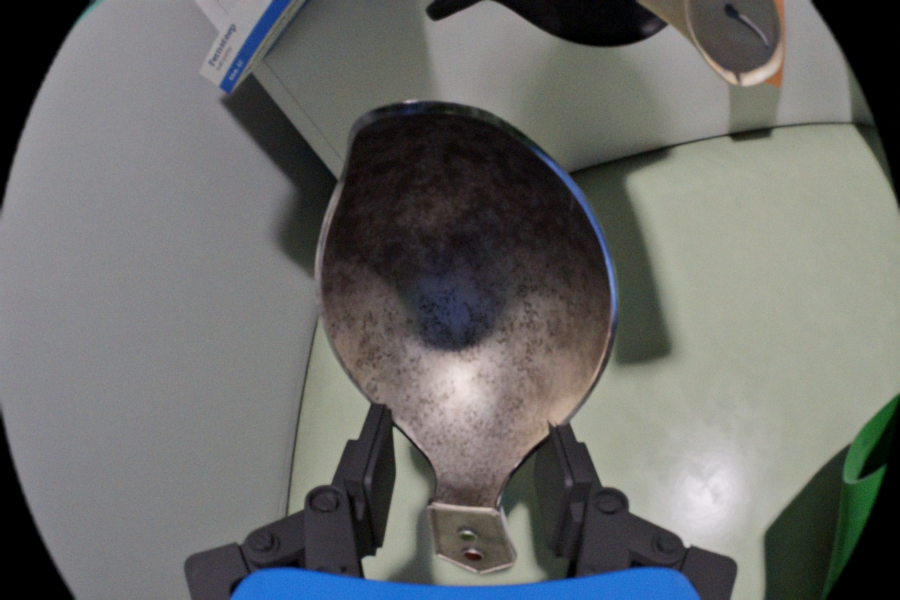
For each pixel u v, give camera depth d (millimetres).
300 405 331
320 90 253
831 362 133
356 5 199
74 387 127
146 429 177
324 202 421
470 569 131
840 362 127
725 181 234
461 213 131
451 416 139
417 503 235
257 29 148
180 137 235
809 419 131
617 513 82
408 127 89
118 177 175
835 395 122
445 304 147
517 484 213
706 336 196
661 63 214
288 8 147
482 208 128
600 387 218
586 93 249
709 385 182
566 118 270
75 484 105
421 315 146
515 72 242
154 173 210
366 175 106
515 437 127
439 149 106
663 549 72
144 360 189
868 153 129
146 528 149
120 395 163
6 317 66
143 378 185
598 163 301
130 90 174
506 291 140
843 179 158
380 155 100
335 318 125
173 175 229
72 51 85
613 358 223
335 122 277
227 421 247
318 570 67
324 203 420
